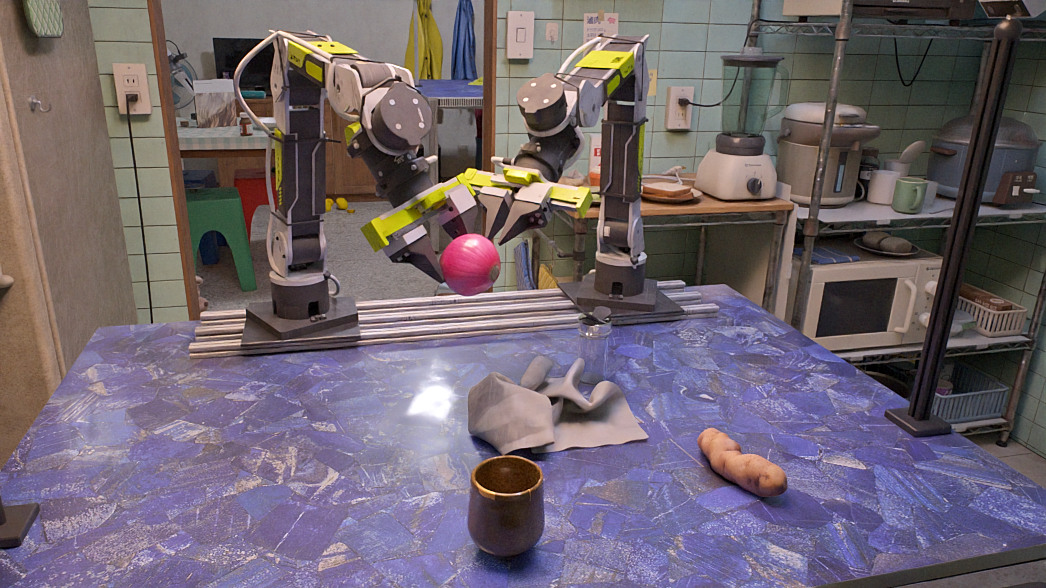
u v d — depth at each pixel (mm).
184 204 2117
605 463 921
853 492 876
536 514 732
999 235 2500
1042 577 698
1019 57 2390
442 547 767
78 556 741
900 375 2515
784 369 1189
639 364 1194
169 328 1286
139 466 891
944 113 2537
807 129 2039
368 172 5442
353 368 1155
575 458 930
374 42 5533
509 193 964
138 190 1903
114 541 763
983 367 2593
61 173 1530
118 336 1249
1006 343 2291
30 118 1386
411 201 867
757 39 2282
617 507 838
